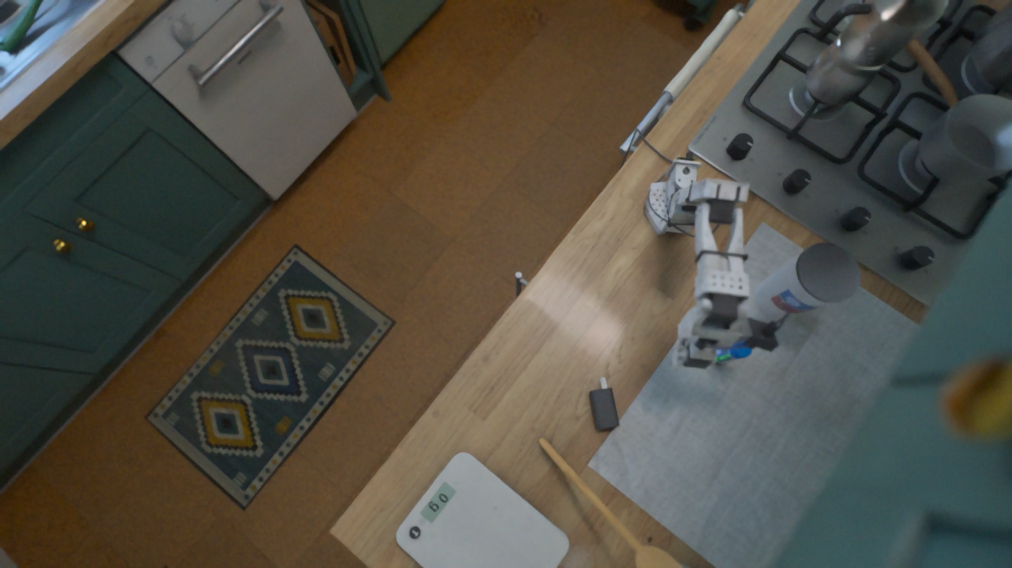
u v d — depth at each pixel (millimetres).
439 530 738
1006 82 826
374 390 1704
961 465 196
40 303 1289
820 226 843
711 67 926
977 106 796
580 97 1943
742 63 927
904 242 832
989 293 251
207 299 1795
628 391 795
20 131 980
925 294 811
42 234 1176
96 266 1345
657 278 836
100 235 1298
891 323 806
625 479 763
